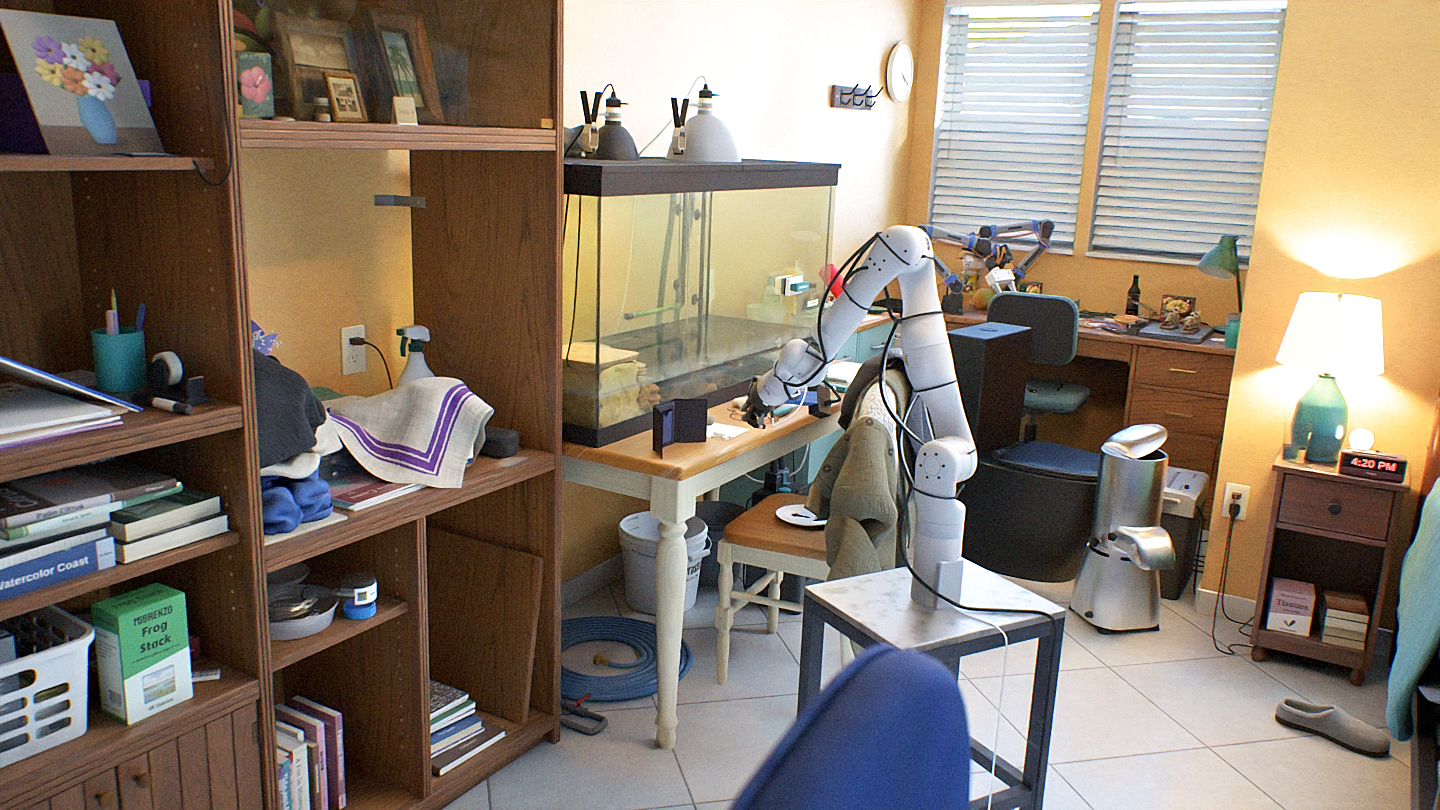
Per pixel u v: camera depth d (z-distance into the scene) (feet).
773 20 13.669
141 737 5.890
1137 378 14.910
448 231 8.722
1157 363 14.745
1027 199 17.358
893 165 17.541
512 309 8.531
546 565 8.832
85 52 5.630
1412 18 10.313
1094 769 9.089
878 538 8.904
